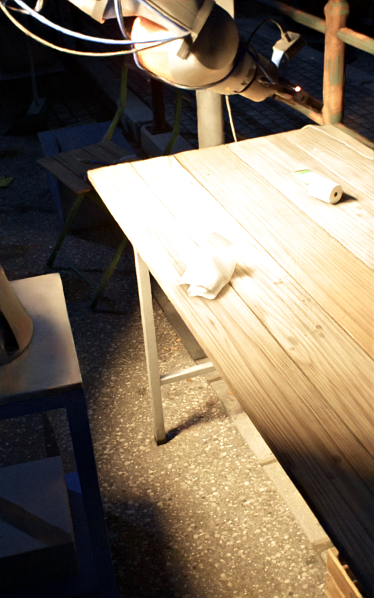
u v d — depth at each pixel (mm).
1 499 1643
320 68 4598
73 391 1271
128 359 2458
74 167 2665
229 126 2960
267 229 1519
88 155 2752
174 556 1798
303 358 1161
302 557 1774
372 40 1914
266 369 1143
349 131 2113
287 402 1077
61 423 2218
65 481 1764
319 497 927
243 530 1850
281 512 1890
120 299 2765
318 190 1594
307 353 1171
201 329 1241
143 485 1994
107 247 3104
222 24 1201
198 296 1326
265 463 2045
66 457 2098
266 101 4148
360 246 1439
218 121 2177
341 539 872
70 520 1597
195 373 2035
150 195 1687
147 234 1532
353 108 3971
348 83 4323
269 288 1334
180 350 2482
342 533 879
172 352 2476
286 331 1223
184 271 1400
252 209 1598
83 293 2816
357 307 1267
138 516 1907
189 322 1267
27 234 3245
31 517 1596
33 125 4265
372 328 1215
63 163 2703
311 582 1715
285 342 1198
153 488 1983
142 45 1243
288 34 1369
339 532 881
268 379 1123
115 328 2611
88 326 2631
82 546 1651
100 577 1521
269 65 1336
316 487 941
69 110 4613
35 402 1266
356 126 3751
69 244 3146
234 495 1946
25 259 3061
